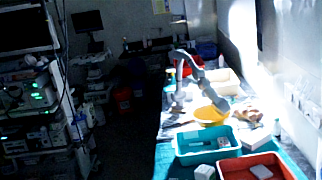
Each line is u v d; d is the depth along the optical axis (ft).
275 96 5.759
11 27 7.576
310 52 3.908
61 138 7.928
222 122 5.632
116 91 14.235
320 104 3.818
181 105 7.032
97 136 12.395
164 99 7.927
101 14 14.952
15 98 7.405
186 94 7.533
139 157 10.302
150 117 13.365
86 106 8.715
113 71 14.352
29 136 7.934
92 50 14.590
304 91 4.293
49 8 14.917
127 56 13.855
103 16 14.986
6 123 7.625
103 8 14.842
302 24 4.036
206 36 13.007
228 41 10.493
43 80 7.765
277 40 5.171
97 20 14.109
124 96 13.563
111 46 15.538
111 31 15.251
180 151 5.289
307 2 3.789
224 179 4.380
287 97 4.789
